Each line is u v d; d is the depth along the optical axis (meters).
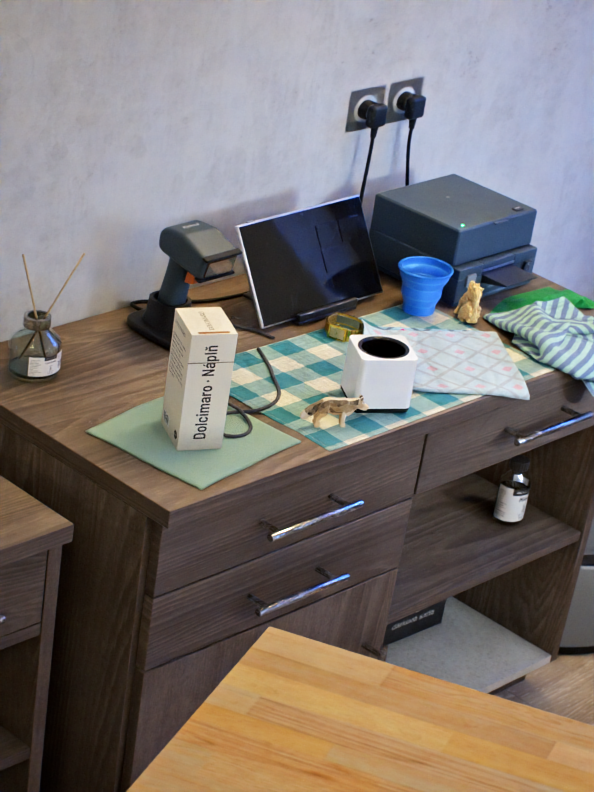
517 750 2.203
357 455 2.998
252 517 2.936
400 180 3.596
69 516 2.931
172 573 2.874
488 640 3.791
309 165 3.418
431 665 3.704
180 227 3.112
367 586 3.217
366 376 3.021
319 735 2.189
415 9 3.409
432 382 3.162
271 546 2.999
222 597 2.978
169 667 2.973
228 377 2.865
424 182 3.506
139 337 3.193
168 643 2.944
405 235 3.424
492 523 3.628
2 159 2.968
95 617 2.960
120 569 2.885
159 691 2.984
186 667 3.001
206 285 3.376
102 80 3.024
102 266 3.208
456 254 3.363
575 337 3.327
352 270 3.358
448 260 3.376
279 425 3.006
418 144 3.582
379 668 2.305
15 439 2.967
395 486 3.138
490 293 3.452
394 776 2.143
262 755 2.149
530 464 3.673
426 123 3.569
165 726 3.036
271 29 3.207
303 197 3.447
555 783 2.161
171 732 3.053
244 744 2.161
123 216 3.187
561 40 3.713
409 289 3.337
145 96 3.097
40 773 3.051
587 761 2.199
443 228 3.363
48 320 3.004
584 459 3.584
